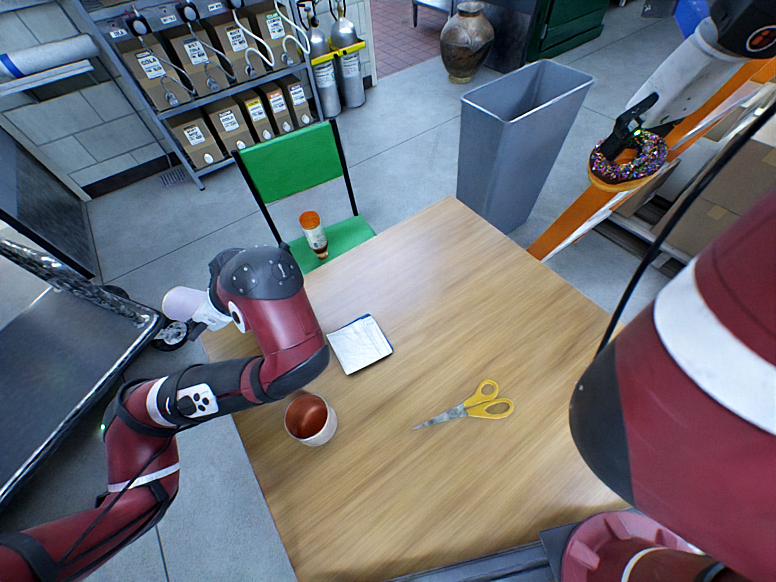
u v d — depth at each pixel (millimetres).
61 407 1150
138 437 547
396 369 673
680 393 168
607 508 518
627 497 234
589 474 546
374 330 721
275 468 585
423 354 687
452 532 515
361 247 872
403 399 637
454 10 2969
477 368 662
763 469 163
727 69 380
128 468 536
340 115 2732
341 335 717
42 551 372
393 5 4216
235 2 1675
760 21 306
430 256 837
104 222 2163
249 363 471
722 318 143
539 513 521
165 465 568
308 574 499
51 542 388
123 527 453
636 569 366
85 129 2054
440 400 631
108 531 447
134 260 1944
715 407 155
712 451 169
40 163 2053
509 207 1610
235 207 2154
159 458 562
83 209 2259
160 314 1363
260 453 601
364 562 502
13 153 1821
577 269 1679
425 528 520
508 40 2700
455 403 626
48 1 1641
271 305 397
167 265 1902
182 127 1987
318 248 1165
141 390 548
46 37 1725
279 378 418
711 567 302
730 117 1421
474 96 1288
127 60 1658
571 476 546
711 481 181
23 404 1166
